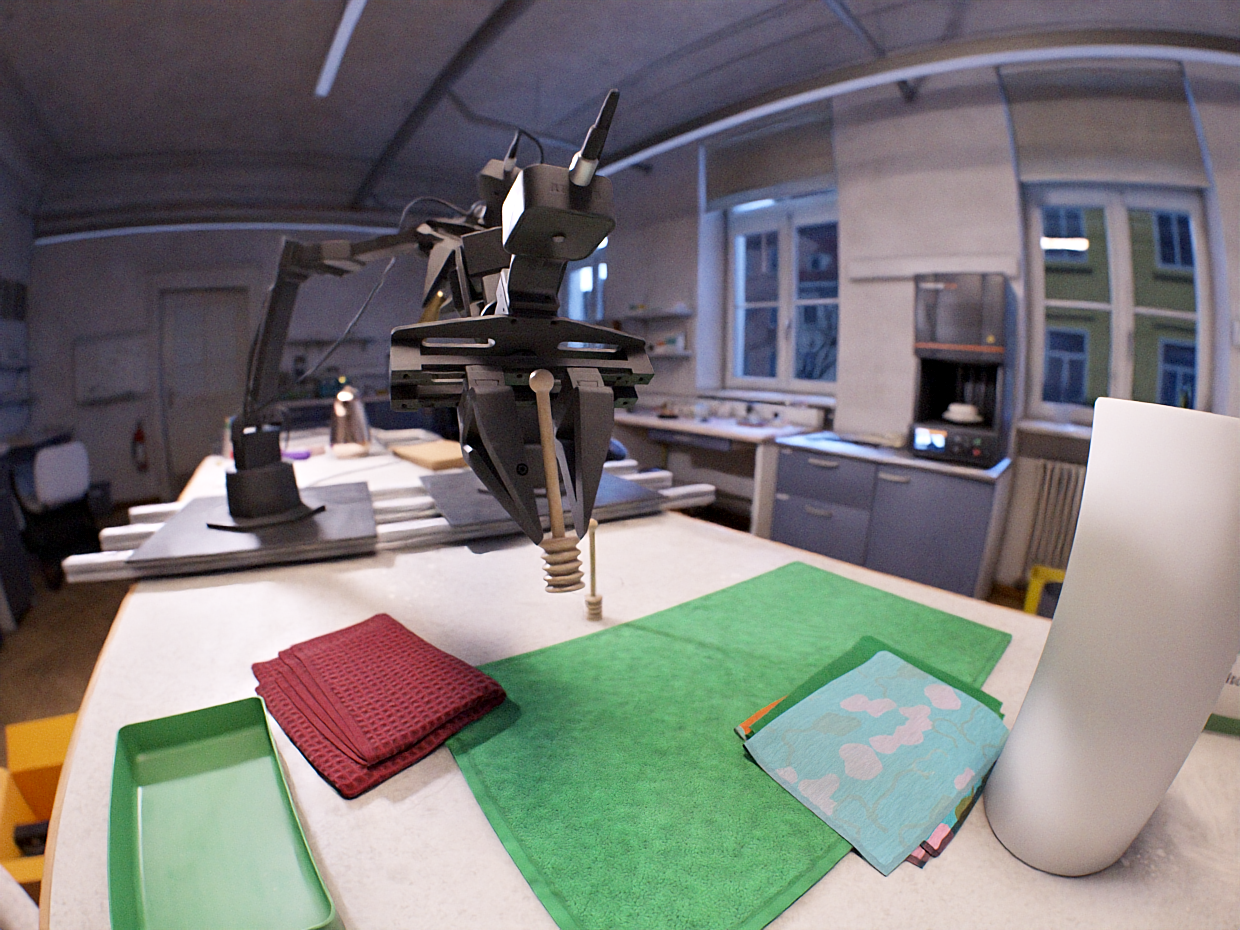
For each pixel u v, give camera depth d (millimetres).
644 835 232
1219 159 841
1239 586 100
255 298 3925
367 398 4334
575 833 232
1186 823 126
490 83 2904
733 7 2030
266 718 259
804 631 463
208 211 3392
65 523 1893
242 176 3502
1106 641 154
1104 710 147
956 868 179
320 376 4211
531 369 262
